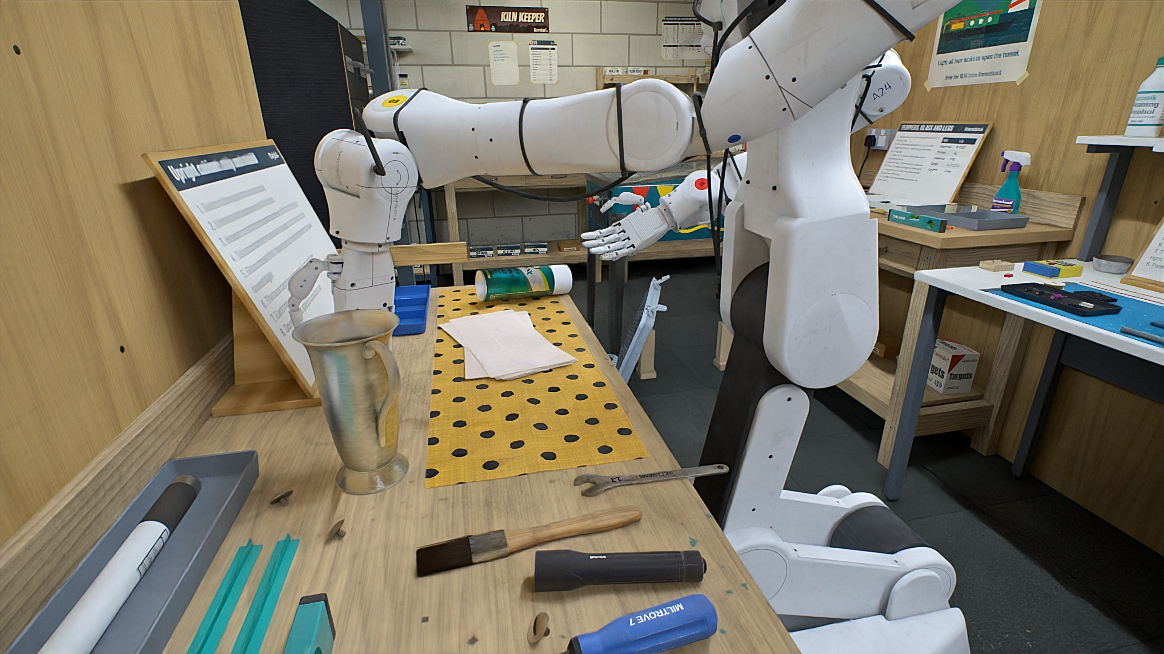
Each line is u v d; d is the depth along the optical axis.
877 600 0.981
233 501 0.502
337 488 0.554
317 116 2.076
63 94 0.508
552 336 0.929
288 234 0.858
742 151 4.288
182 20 0.750
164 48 0.696
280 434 0.650
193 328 0.705
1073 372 1.785
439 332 0.952
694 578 0.428
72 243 0.502
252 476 0.550
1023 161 1.795
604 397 0.724
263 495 0.545
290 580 0.444
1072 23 1.698
